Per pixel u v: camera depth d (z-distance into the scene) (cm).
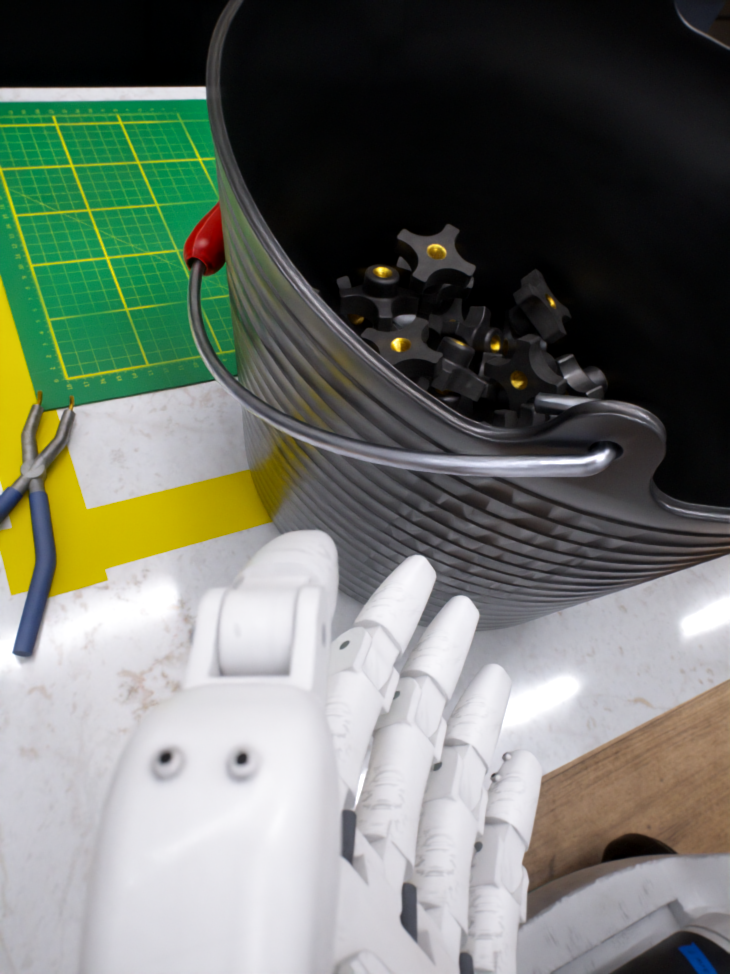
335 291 47.2
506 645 41.6
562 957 70.1
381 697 15.3
